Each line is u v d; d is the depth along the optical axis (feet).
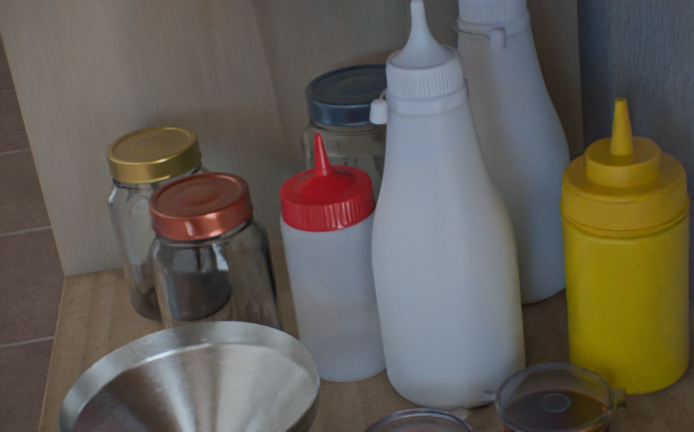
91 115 2.862
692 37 2.381
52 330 5.787
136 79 2.838
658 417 2.265
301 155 2.972
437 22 2.869
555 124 2.543
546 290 2.635
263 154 2.958
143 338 2.284
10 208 7.056
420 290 2.227
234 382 2.279
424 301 2.235
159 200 2.437
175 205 2.410
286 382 2.222
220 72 2.856
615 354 2.286
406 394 2.370
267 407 2.222
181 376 2.294
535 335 2.551
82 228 2.983
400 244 2.220
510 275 2.276
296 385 2.200
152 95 2.859
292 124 2.934
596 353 2.308
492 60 2.453
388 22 2.854
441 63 2.120
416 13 2.116
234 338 2.305
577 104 3.005
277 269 2.932
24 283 6.234
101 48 2.796
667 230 2.181
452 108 2.140
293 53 2.858
